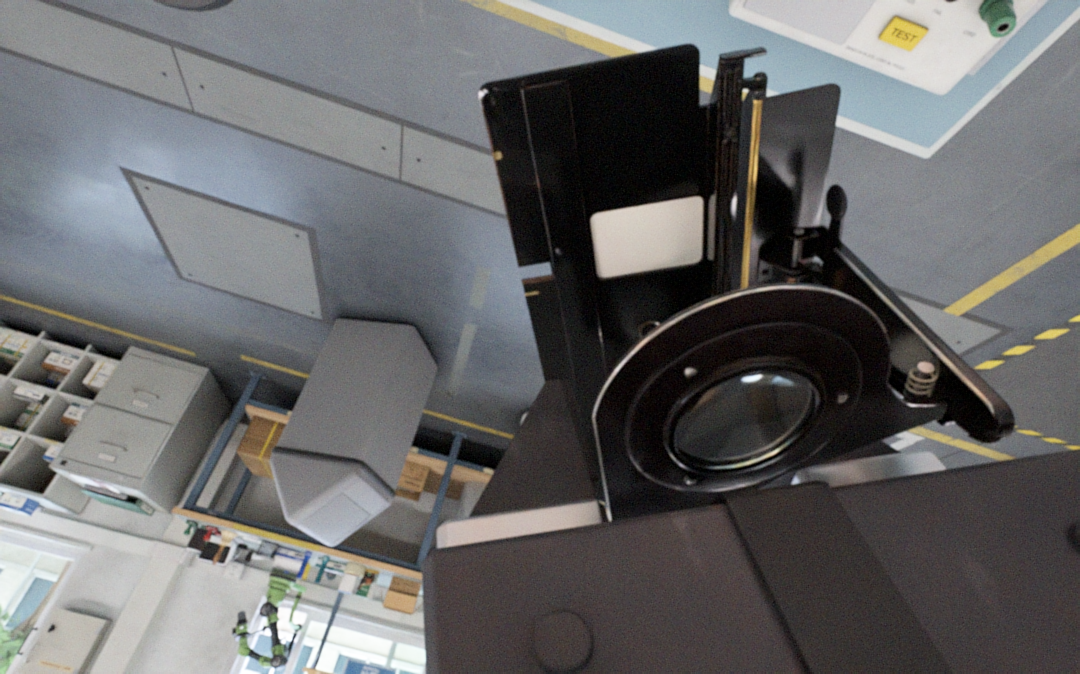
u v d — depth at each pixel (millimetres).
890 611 61
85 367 3387
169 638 3153
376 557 2912
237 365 3168
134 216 2154
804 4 337
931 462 104
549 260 137
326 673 2959
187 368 3275
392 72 1395
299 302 2432
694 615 61
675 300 146
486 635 59
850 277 121
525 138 118
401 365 2288
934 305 1663
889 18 336
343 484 2035
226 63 1476
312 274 2227
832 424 93
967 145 1243
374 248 2005
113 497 3118
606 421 87
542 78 110
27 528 3237
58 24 1484
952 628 61
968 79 385
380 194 1767
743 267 130
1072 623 62
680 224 133
